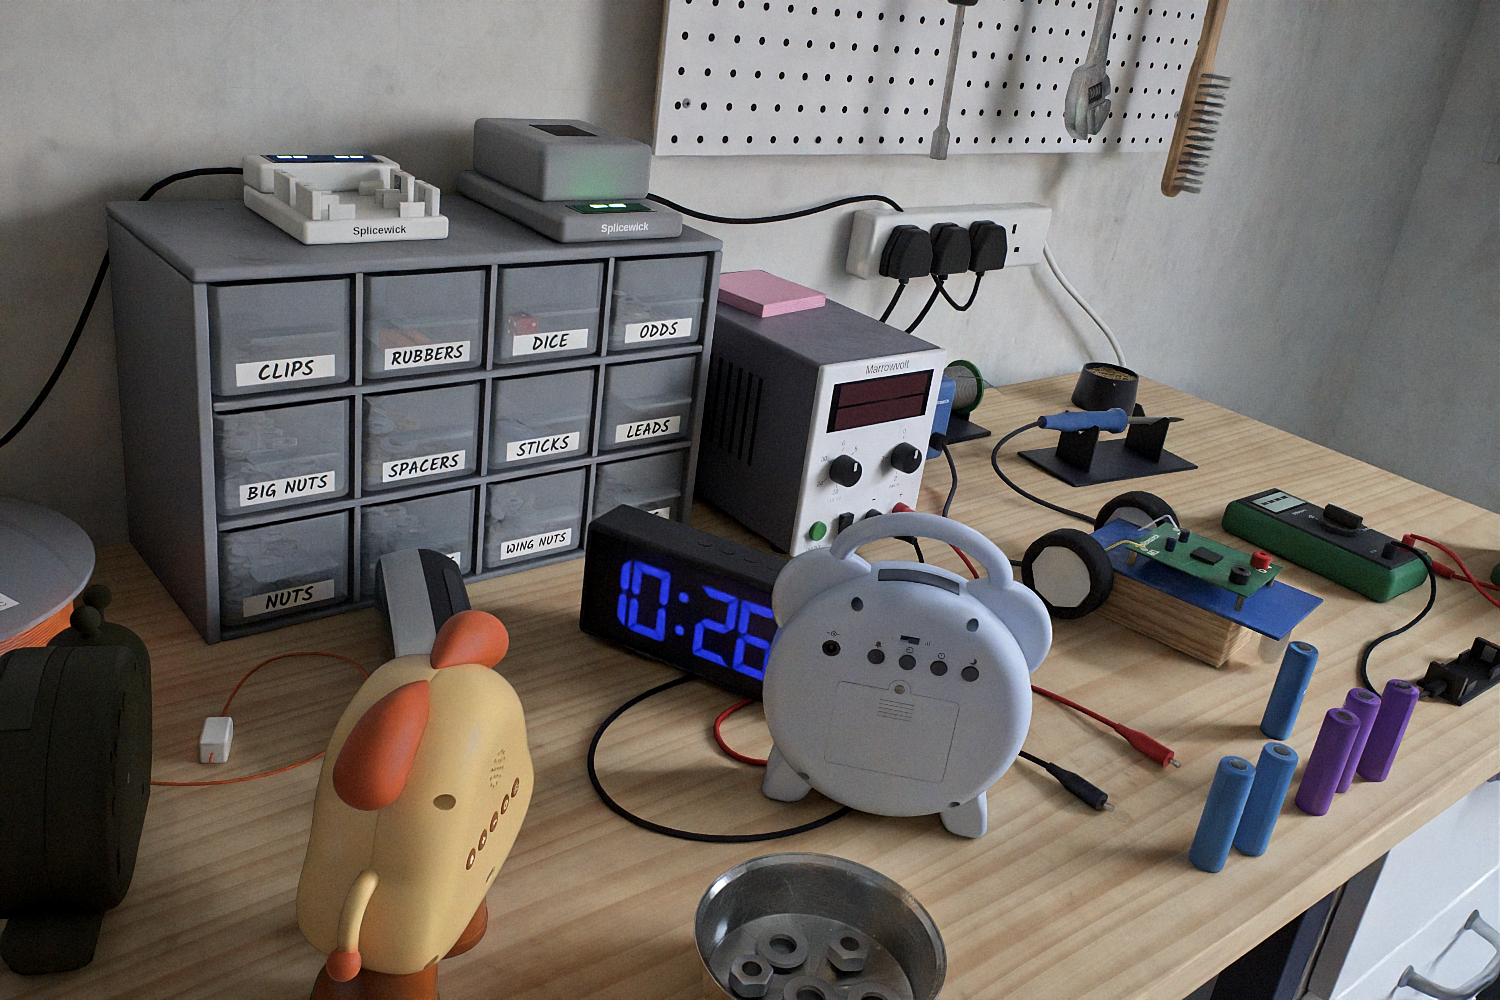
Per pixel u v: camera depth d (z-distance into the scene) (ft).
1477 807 3.352
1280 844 2.422
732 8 3.268
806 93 3.529
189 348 2.325
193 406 2.364
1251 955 2.992
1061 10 4.053
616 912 2.029
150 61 2.603
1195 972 2.129
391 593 2.421
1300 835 2.456
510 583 2.933
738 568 2.541
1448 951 3.823
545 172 2.780
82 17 2.500
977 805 2.272
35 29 2.460
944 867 2.232
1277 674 3.020
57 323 2.684
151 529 2.719
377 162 2.743
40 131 2.530
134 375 2.622
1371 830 2.502
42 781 1.674
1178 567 2.992
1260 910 2.242
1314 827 2.486
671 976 1.924
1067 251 4.801
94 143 2.597
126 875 1.865
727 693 2.637
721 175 3.630
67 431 2.781
